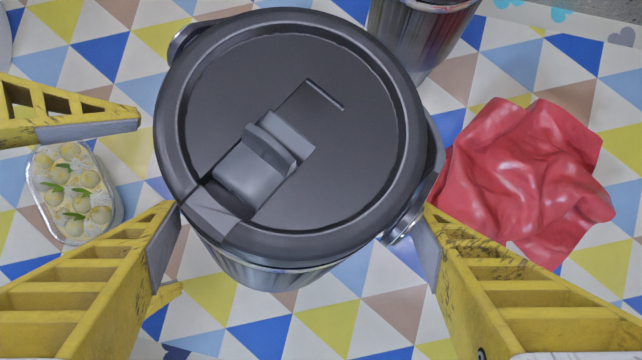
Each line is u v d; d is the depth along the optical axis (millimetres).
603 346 96
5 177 490
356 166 132
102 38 506
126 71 500
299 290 464
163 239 128
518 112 410
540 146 453
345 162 131
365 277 464
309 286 465
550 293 102
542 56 485
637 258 456
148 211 136
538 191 421
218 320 464
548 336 94
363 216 124
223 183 127
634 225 460
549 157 432
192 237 475
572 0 473
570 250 441
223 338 461
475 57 487
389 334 456
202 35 134
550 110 459
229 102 132
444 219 136
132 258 110
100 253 117
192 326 464
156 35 504
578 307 95
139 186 484
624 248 458
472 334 99
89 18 509
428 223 133
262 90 135
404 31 330
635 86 477
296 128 133
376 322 458
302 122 134
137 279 110
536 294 102
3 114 140
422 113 136
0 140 145
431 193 435
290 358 457
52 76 502
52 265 106
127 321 104
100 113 153
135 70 500
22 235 482
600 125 473
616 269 455
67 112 160
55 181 441
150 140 489
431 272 126
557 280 105
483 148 433
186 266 472
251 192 126
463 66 487
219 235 121
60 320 88
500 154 439
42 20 511
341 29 140
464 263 111
